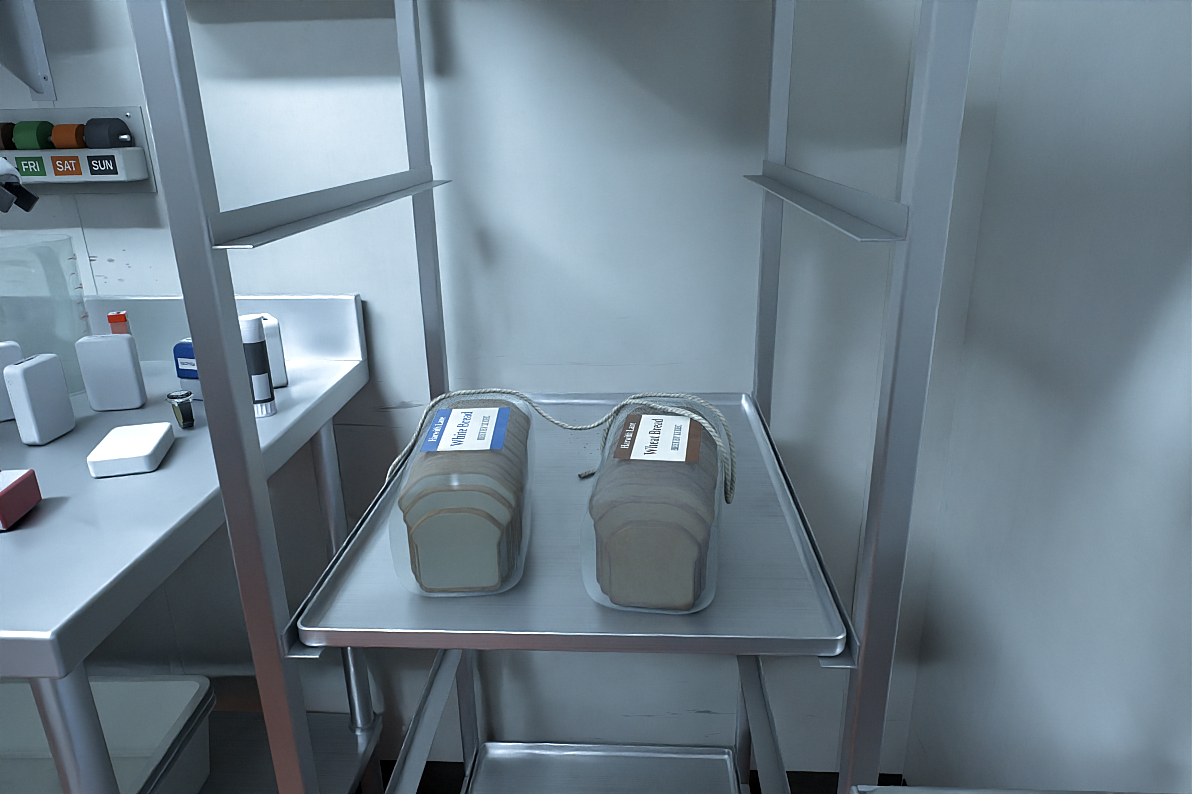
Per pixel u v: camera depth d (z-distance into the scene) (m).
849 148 1.090
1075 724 0.871
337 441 1.280
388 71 1.090
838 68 1.057
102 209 1.175
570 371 1.219
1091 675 0.840
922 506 1.262
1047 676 0.930
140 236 1.186
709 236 1.140
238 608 1.399
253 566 0.597
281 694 0.636
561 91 1.086
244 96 1.111
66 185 1.162
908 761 1.408
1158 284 0.732
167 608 1.405
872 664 0.596
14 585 0.623
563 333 1.200
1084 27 0.853
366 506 1.317
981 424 1.109
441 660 1.123
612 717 1.433
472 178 1.131
